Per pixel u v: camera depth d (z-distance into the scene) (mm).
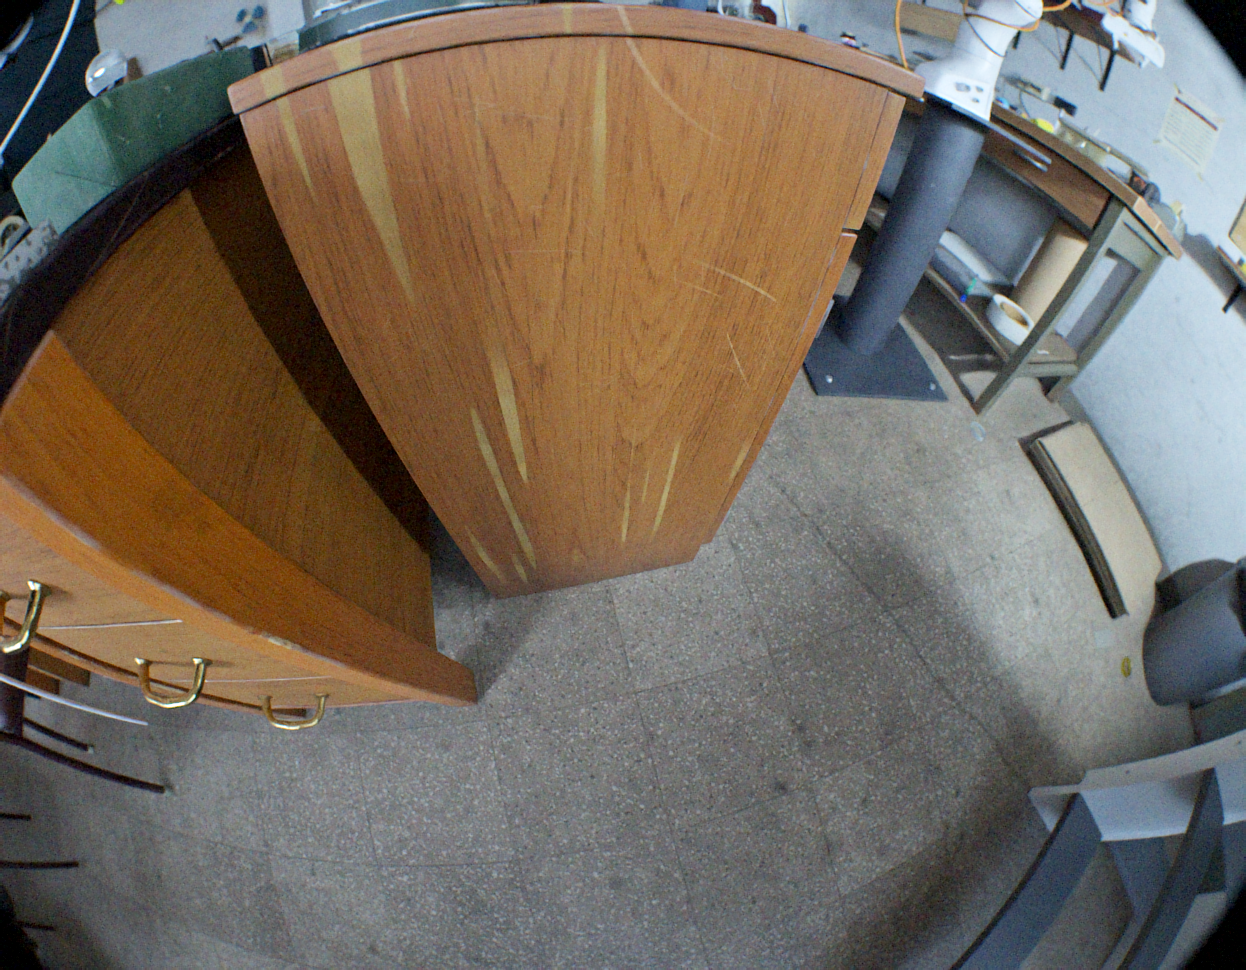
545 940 448
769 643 733
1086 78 423
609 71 157
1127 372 813
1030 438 1041
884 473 938
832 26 1433
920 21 868
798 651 725
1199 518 558
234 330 232
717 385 395
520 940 444
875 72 153
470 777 598
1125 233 486
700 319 322
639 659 718
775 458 948
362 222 195
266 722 597
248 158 213
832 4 1316
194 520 162
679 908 486
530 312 284
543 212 223
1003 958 227
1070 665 657
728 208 242
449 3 115
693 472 524
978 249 1348
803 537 846
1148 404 747
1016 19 248
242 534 204
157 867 344
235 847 443
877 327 1054
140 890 282
